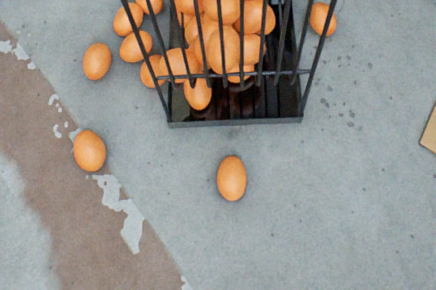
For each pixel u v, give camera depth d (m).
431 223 0.723
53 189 0.761
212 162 0.768
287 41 0.851
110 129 0.797
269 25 0.753
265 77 0.824
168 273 0.706
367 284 0.693
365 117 0.791
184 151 0.777
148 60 0.584
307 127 0.787
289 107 0.801
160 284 0.701
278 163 0.764
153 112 0.806
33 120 0.809
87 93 0.825
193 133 0.789
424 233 0.718
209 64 0.680
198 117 0.799
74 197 0.755
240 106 0.804
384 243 0.714
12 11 0.897
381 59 0.832
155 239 0.725
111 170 0.769
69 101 0.820
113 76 0.836
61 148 0.787
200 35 0.533
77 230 0.735
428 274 0.697
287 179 0.754
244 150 0.774
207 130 0.790
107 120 0.803
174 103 0.810
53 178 0.768
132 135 0.791
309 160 0.765
